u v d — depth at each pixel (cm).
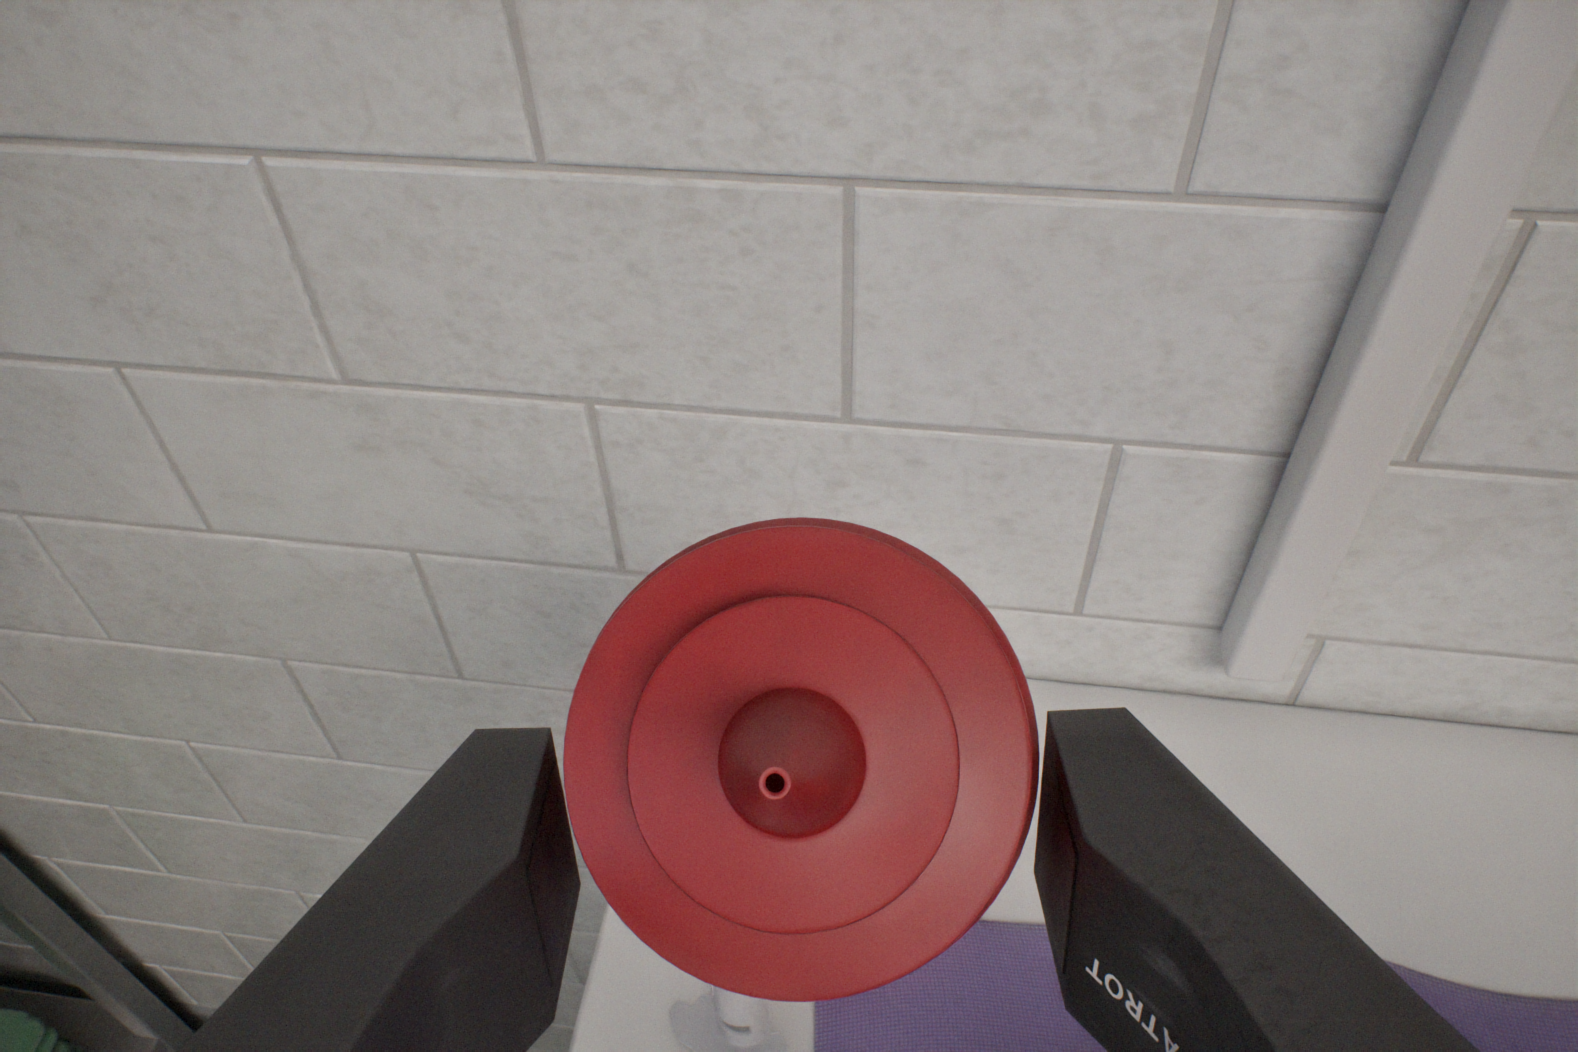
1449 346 38.2
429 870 11.8
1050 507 46.4
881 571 12.4
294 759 72.0
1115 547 47.4
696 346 43.2
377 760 70.4
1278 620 45.3
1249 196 35.6
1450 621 47.6
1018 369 41.7
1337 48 32.0
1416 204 32.5
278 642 62.5
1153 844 11.5
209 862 85.9
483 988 12.0
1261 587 44.3
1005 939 45.6
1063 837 12.5
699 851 11.2
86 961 95.3
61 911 92.0
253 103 38.6
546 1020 13.1
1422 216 32.5
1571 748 50.3
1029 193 36.8
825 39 34.1
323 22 36.1
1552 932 45.1
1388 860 47.3
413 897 11.5
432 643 60.3
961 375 42.3
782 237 39.2
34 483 55.6
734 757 9.0
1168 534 46.4
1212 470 43.7
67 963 93.9
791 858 11.1
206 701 68.4
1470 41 30.0
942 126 35.4
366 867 11.9
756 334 42.4
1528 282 36.2
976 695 12.1
